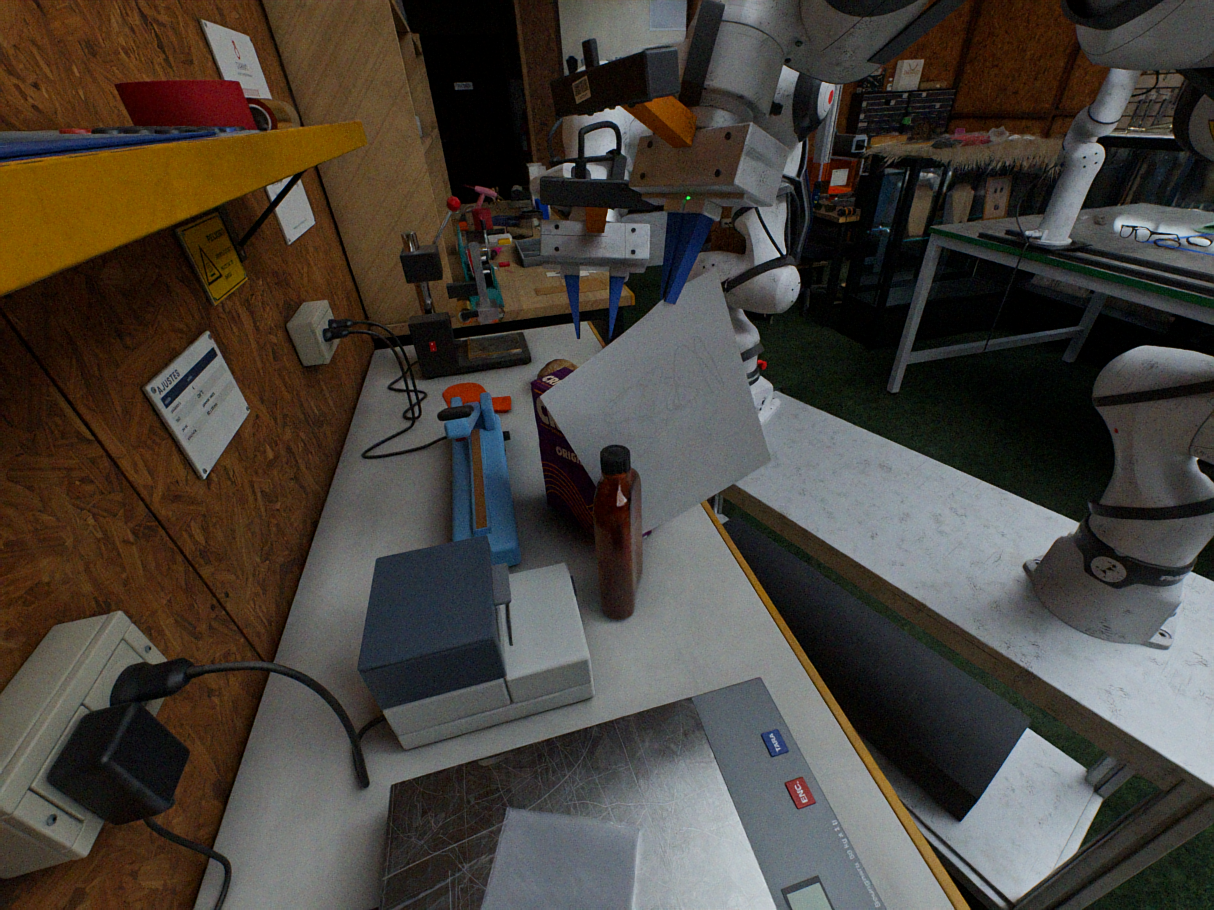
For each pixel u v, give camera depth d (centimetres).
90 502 38.5
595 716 51.3
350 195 116.8
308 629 61.6
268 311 75.4
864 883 35.8
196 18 70.3
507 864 36.8
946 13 36.5
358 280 126.7
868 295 324.6
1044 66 409.6
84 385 40.0
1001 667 73.1
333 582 67.6
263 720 52.5
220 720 48.2
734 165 40.5
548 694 50.4
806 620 128.1
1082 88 387.7
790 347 327.6
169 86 40.9
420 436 96.9
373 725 50.1
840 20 37.3
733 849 37.0
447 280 132.1
